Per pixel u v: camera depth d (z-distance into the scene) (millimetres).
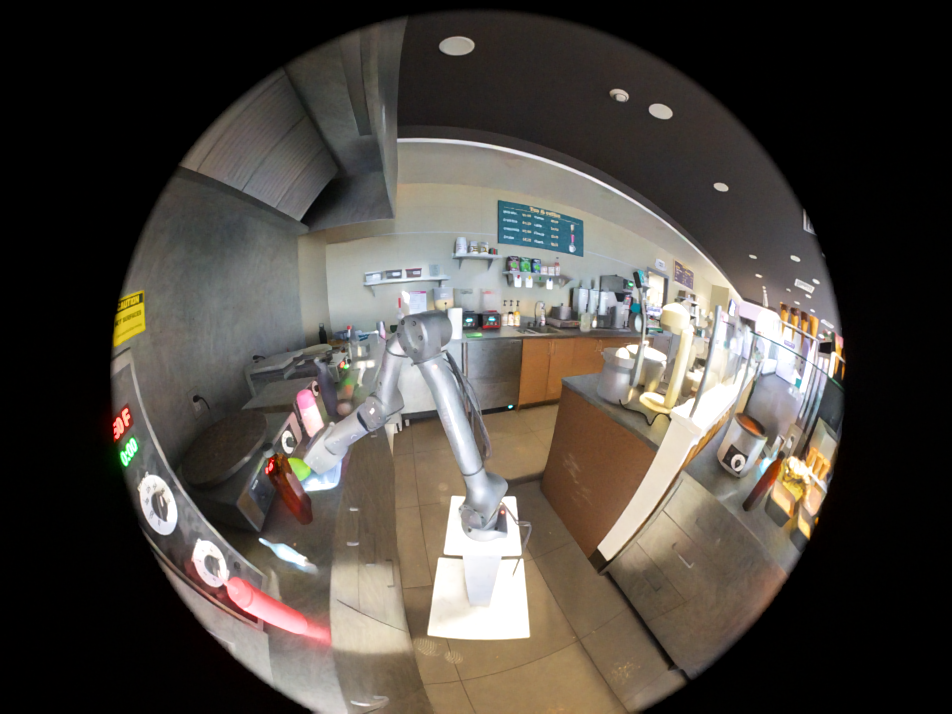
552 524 1248
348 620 245
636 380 844
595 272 3014
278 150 358
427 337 316
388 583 622
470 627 640
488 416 2531
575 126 910
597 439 962
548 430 2260
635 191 1711
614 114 592
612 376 903
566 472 1221
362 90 297
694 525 409
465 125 1079
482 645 546
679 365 717
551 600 762
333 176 993
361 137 712
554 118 870
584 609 666
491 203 2261
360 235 2005
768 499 185
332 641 135
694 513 425
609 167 1410
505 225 2402
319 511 408
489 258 2443
